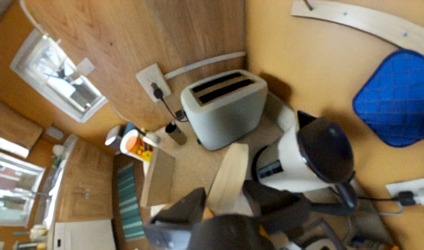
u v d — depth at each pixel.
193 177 0.292
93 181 0.725
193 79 0.345
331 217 0.135
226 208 0.104
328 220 0.134
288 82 0.249
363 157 0.096
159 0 0.099
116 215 0.773
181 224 0.055
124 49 0.147
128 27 0.113
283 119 0.327
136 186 1.074
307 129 0.104
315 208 0.112
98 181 0.810
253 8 0.166
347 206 0.051
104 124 0.938
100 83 0.160
